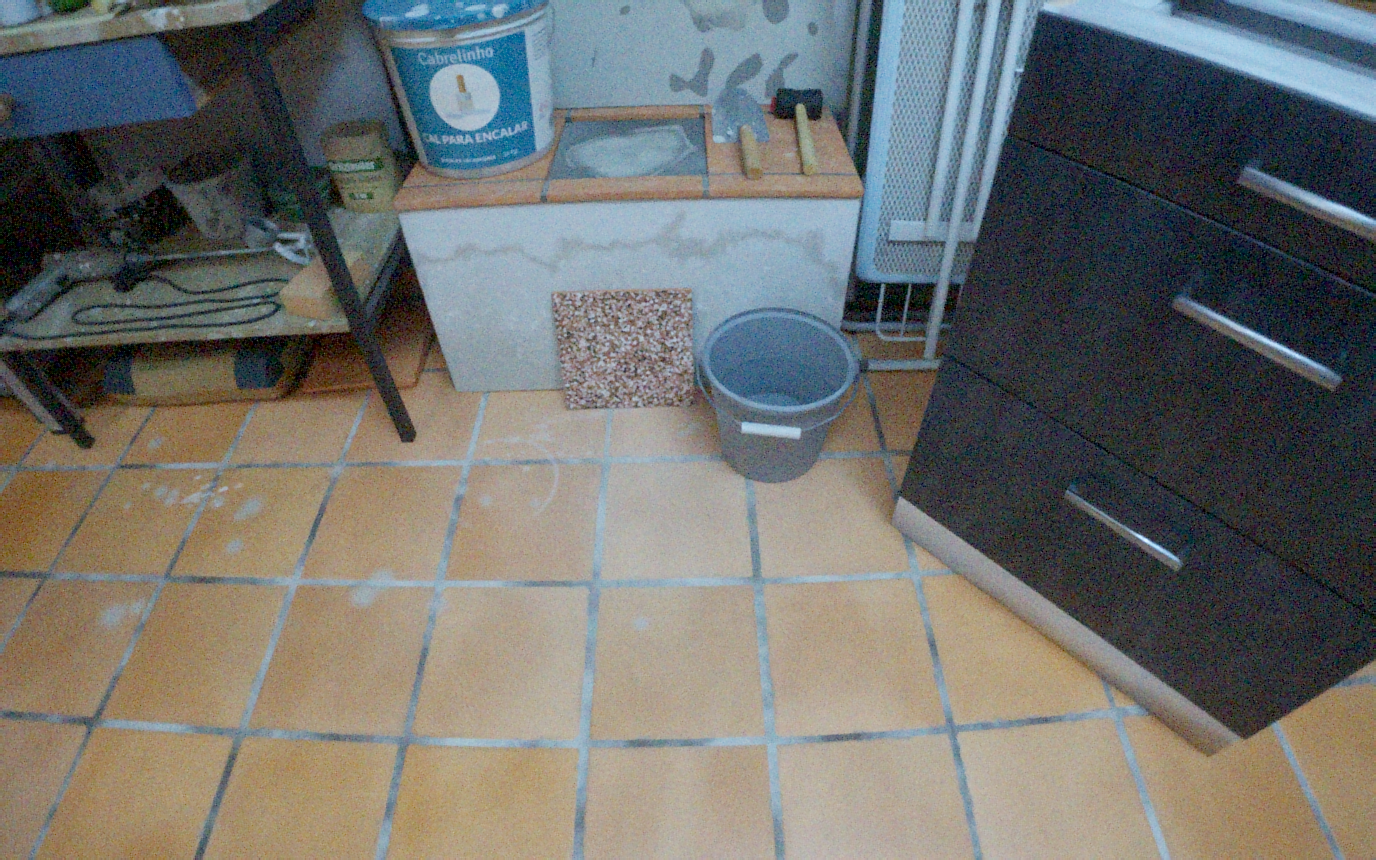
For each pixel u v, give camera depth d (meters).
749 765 0.908
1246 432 0.624
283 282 1.171
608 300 1.228
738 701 0.971
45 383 1.184
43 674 0.959
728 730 0.941
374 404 1.381
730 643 1.033
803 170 1.110
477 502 1.212
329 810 0.851
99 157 1.327
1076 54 0.567
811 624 1.054
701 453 1.291
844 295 1.250
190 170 1.270
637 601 1.082
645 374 1.322
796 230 1.148
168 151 1.333
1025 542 0.934
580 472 1.259
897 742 0.925
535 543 1.155
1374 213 0.459
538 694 0.975
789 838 0.841
